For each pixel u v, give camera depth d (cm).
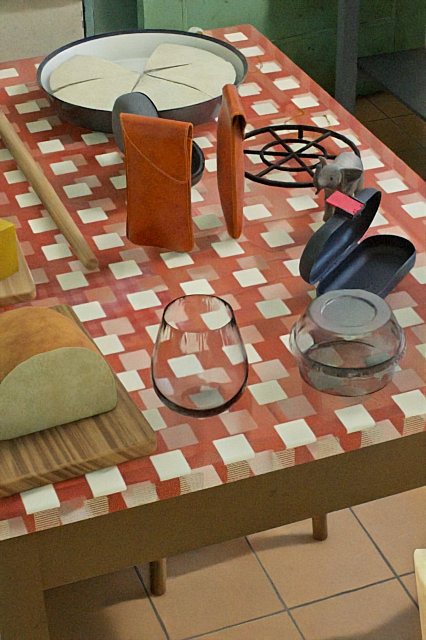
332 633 204.7
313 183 150.2
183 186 149.0
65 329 122.3
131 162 149.8
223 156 151.5
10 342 120.8
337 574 215.7
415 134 354.7
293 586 213.6
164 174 147.6
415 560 77.6
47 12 206.7
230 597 211.8
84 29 211.1
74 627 206.5
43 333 121.1
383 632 204.7
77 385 122.3
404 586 213.1
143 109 162.1
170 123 144.7
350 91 340.0
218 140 151.6
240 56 192.7
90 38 199.7
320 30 356.4
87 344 121.6
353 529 224.8
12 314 125.4
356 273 148.9
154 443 122.4
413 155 344.0
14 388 119.3
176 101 180.6
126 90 183.6
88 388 123.0
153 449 122.6
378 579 214.6
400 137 353.2
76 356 120.4
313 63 360.1
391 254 152.1
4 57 208.1
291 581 214.6
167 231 151.9
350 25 329.7
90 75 188.1
